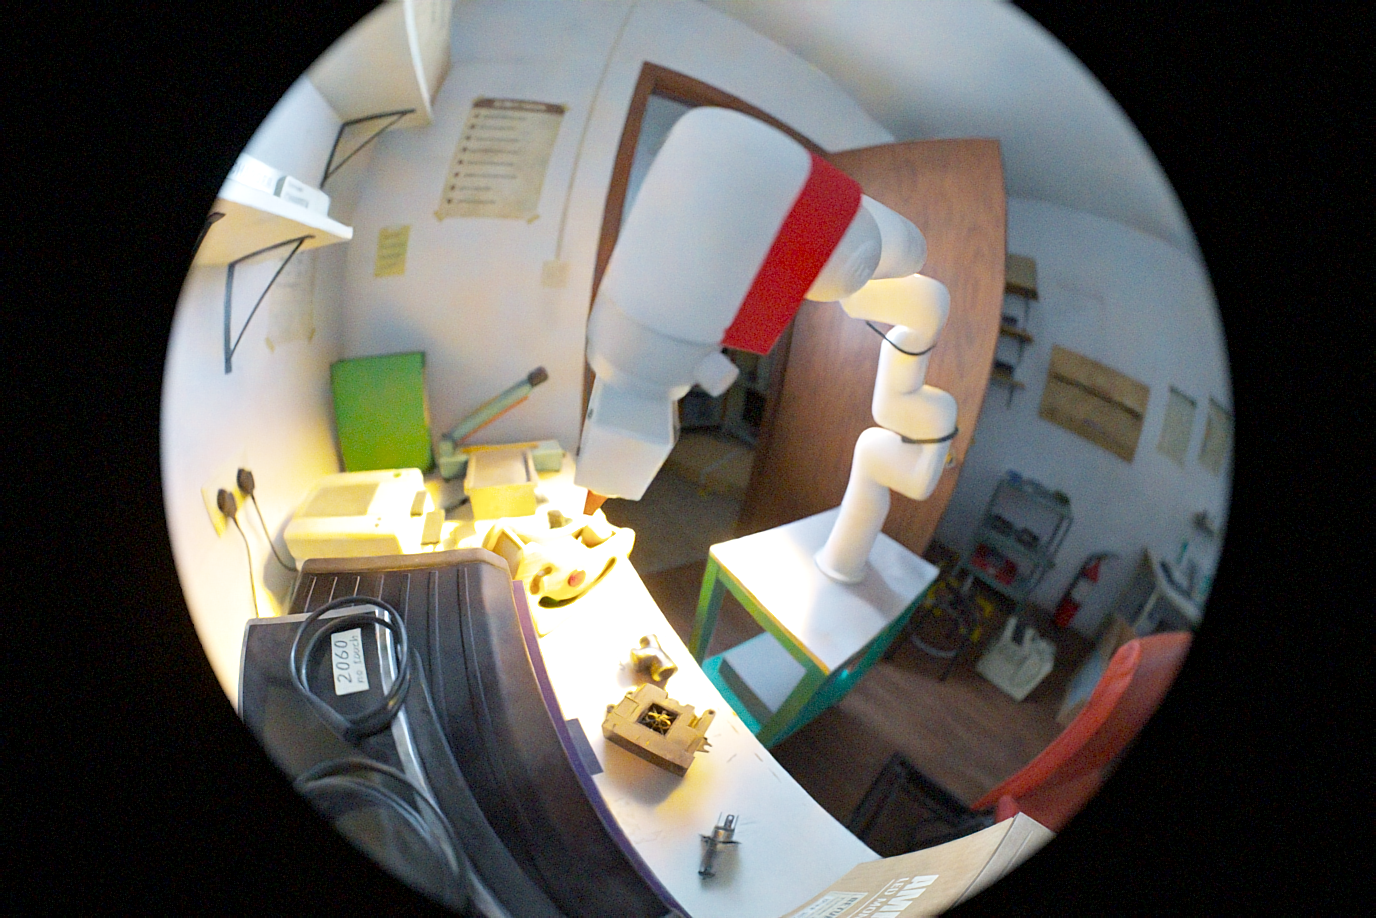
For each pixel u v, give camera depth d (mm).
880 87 846
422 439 671
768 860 129
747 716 710
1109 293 752
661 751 235
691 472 2503
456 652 139
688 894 86
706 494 2362
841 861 110
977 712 718
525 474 679
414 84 192
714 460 2671
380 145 362
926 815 366
